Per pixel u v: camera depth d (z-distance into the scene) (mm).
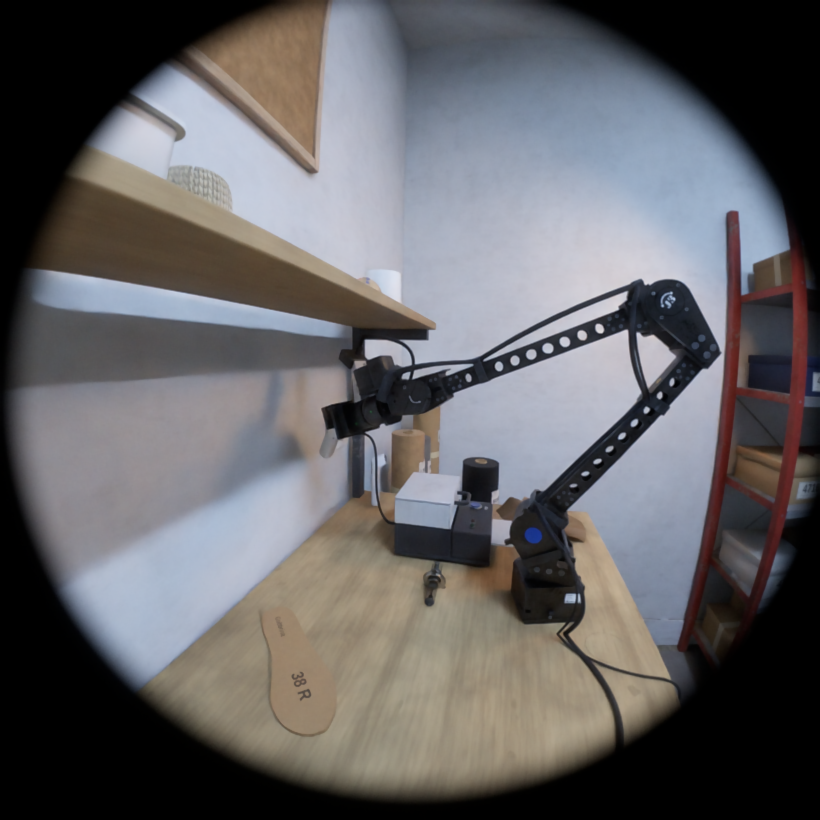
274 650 472
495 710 391
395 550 750
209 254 259
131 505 407
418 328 960
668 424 1391
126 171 149
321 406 897
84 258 244
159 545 446
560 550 522
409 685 431
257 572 659
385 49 1200
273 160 650
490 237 1488
